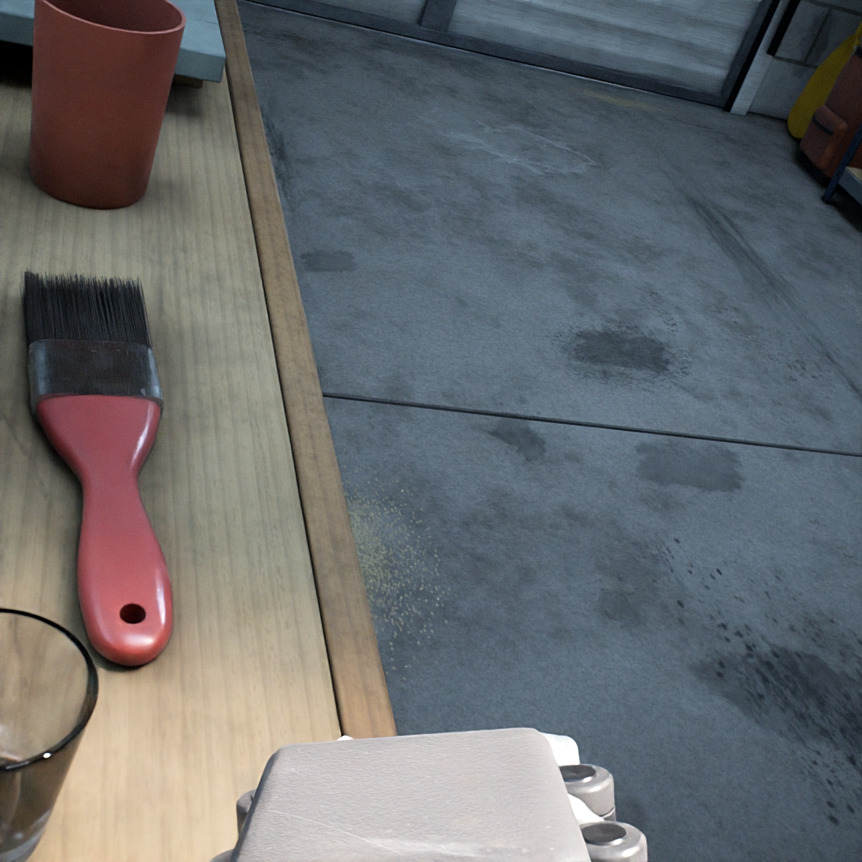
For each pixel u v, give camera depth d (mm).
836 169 3906
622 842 174
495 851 96
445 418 2148
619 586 1897
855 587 2089
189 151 697
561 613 1802
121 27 615
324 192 2784
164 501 443
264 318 569
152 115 592
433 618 1711
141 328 503
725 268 3124
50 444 450
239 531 441
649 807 1539
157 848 326
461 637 1696
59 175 595
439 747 122
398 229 2737
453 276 2622
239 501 455
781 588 2021
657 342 2650
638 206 3311
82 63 557
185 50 699
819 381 2729
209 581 416
